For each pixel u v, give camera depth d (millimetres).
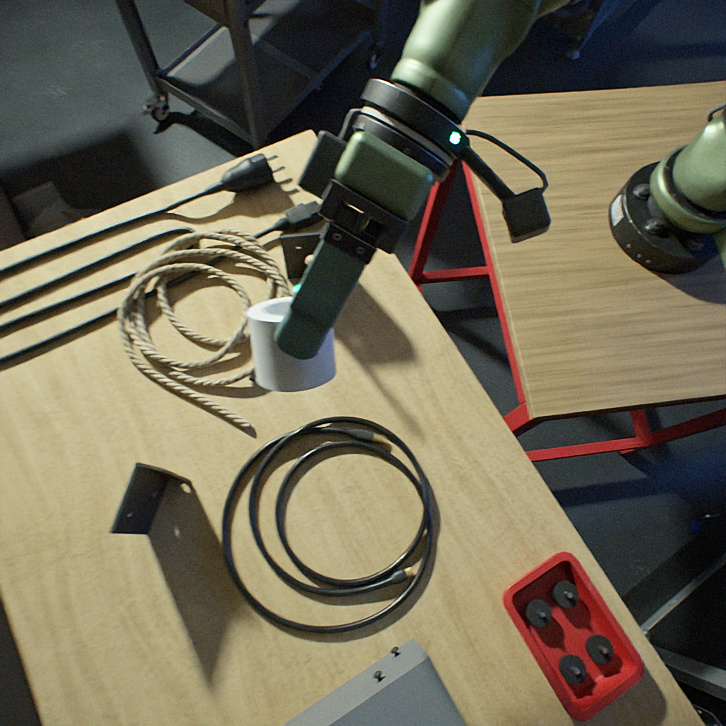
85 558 502
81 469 528
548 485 1354
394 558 518
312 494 534
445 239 1578
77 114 1645
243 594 494
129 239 616
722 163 622
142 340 576
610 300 731
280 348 314
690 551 1179
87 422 544
